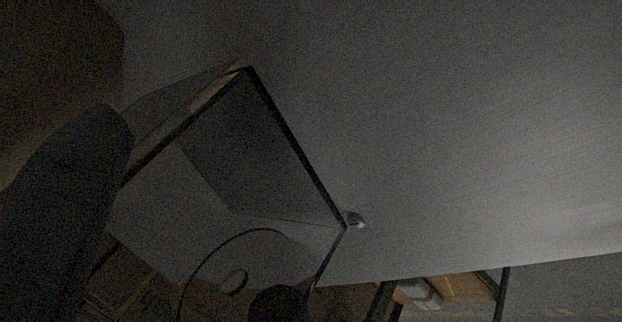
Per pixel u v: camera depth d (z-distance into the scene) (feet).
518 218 0.300
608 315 3.847
